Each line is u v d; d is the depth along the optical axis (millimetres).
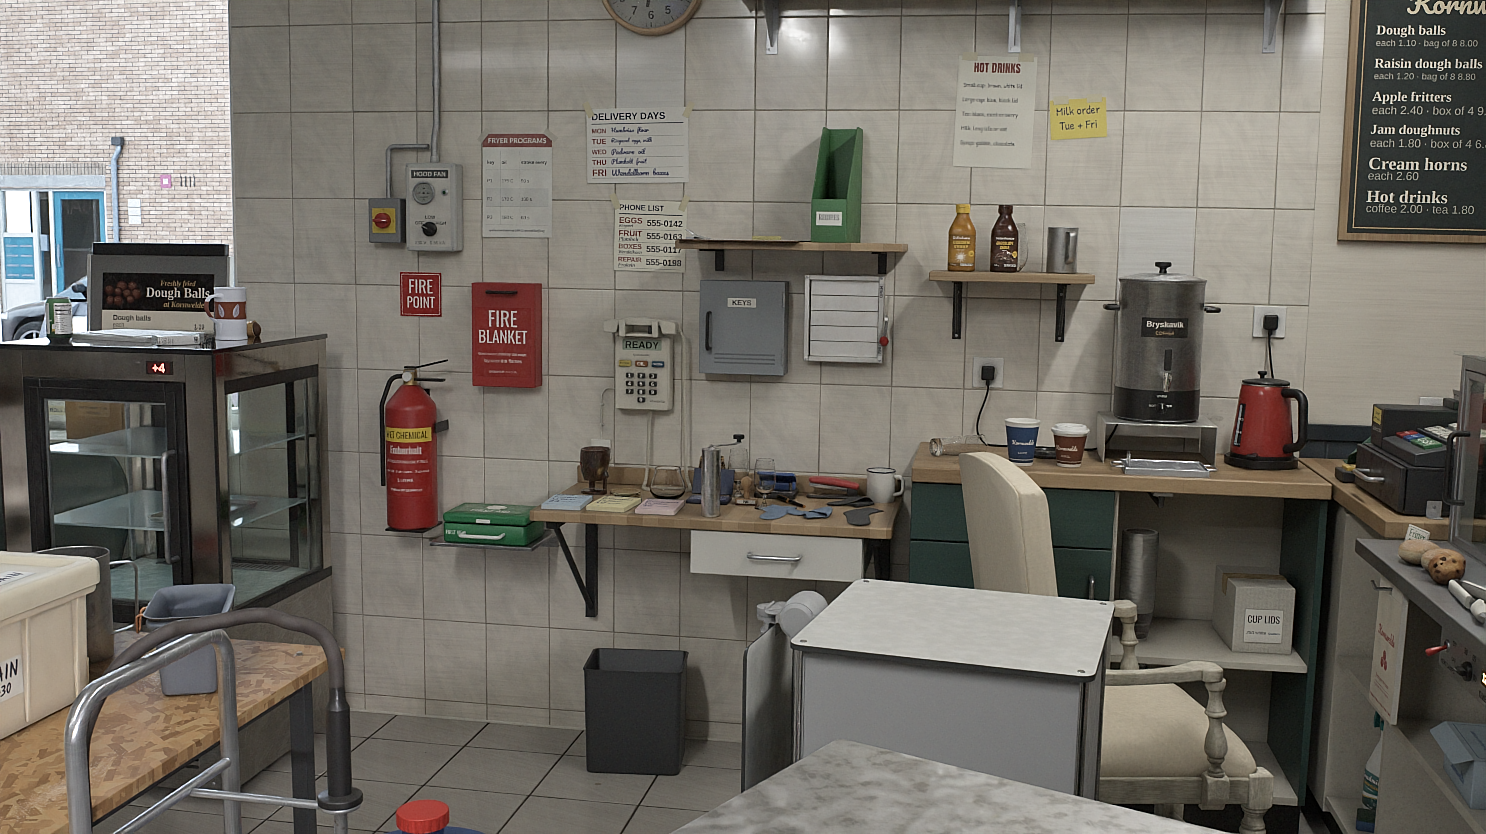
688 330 3953
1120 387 3579
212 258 4341
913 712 2043
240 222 4156
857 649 2049
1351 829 3166
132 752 2000
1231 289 3678
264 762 3695
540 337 4014
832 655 2074
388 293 4100
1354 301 3626
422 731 4116
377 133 4045
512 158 3980
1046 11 3675
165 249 4364
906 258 3820
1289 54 3580
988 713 2005
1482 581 2488
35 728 2085
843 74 3789
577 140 3942
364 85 4034
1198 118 3640
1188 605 3780
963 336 3819
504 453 4097
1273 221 3640
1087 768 2133
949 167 3770
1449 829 2880
